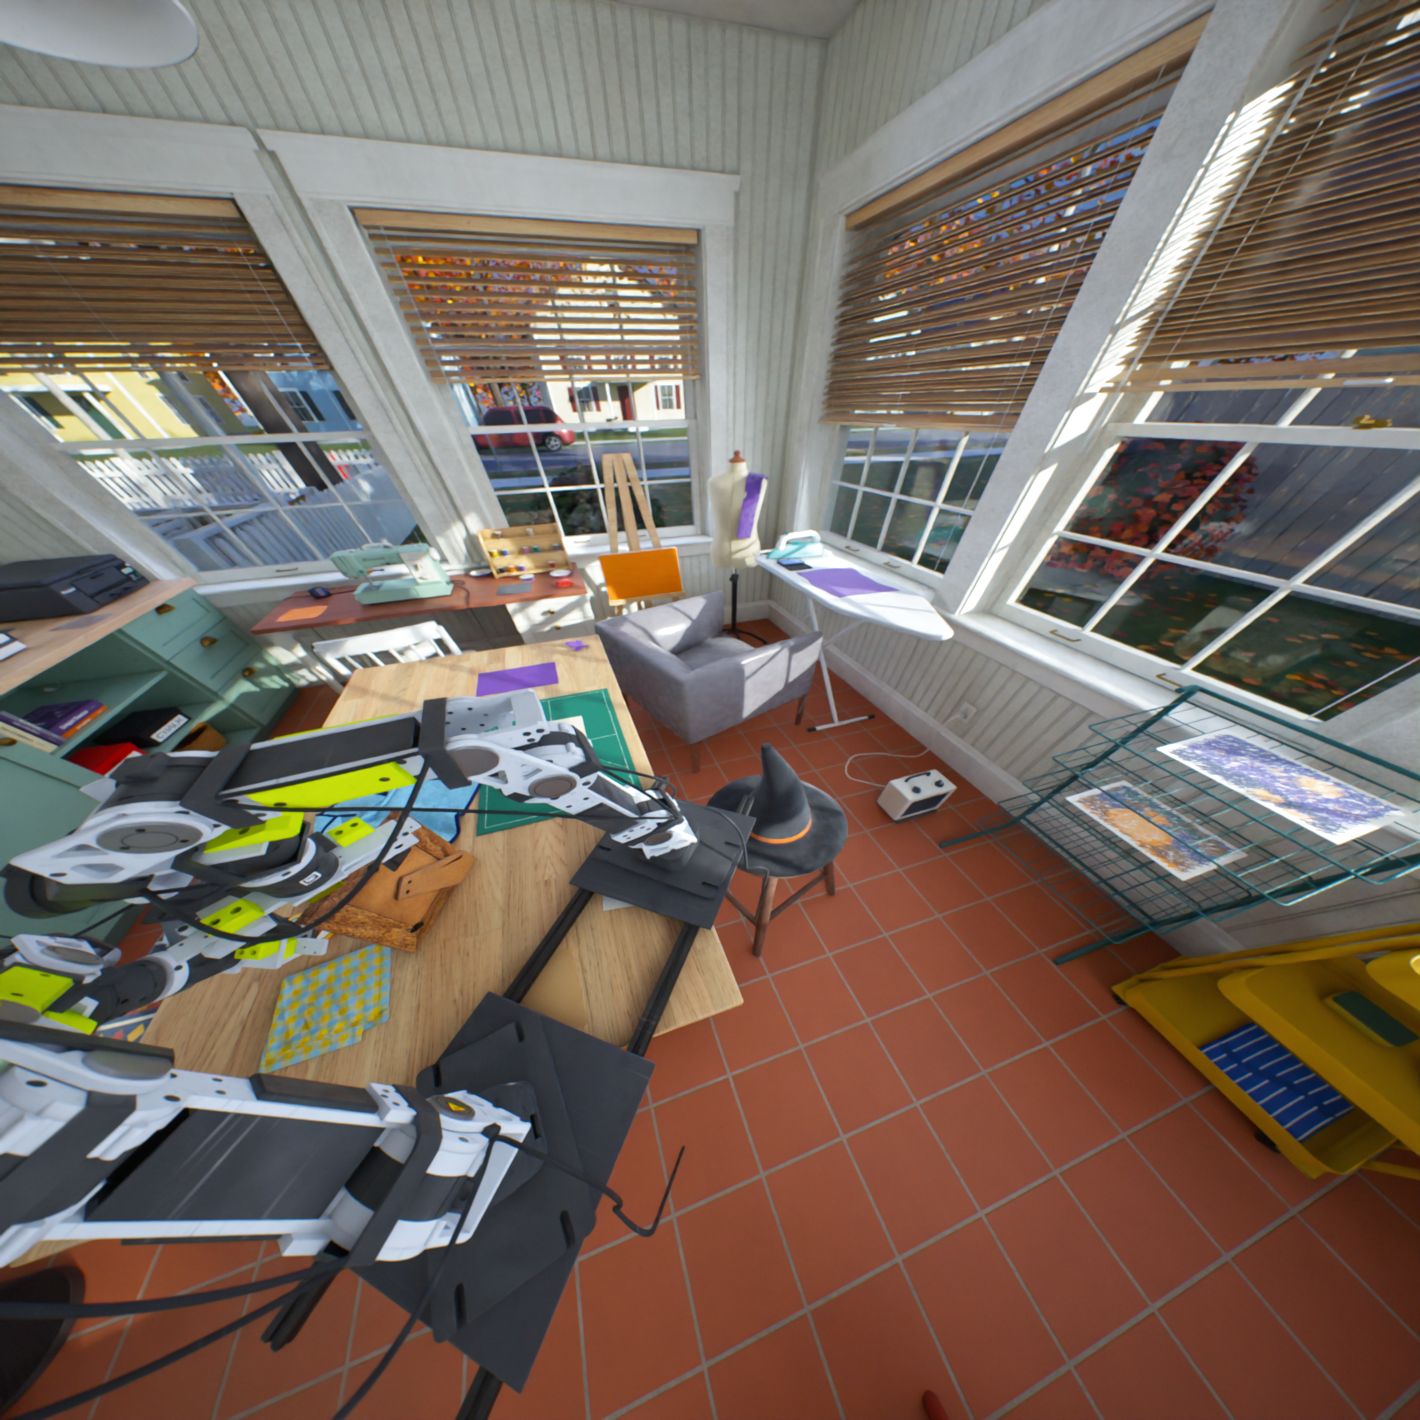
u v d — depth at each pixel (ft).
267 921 1.285
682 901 1.987
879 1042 3.609
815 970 4.073
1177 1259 2.673
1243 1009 2.811
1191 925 3.948
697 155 4.824
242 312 4.843
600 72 4.255
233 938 0.852
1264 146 2.427
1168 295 2.938
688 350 6.196
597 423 6.817
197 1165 0.790
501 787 1.155
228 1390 2.388
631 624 5.990
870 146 4.340
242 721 6.733
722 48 4.348
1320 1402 2.287
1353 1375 2.347
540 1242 1.168
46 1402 2.371
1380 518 2.657
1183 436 3.289
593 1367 2.419
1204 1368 2.374
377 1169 0.951
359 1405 2.343
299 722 7.534
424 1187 0.945
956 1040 3.606
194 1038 1.655
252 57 3.717
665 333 6.003
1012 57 3.166
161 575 6.427
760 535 8.844
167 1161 0.767
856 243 5.259
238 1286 0.714
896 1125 3.194
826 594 5.407
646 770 2.806
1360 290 2.292
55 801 4.197
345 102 3.993
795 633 9.511
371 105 4.041
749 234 5.426
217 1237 0.791
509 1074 1.464
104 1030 3.793
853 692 7.899
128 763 0.891
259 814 0.946
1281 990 2.909
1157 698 3.781
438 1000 1.742
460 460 6.344
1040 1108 3.251
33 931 3.749
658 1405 2.323
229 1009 1.733
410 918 1.860
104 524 5.859
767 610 10.480
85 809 4.400
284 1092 0.900
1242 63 2.323
